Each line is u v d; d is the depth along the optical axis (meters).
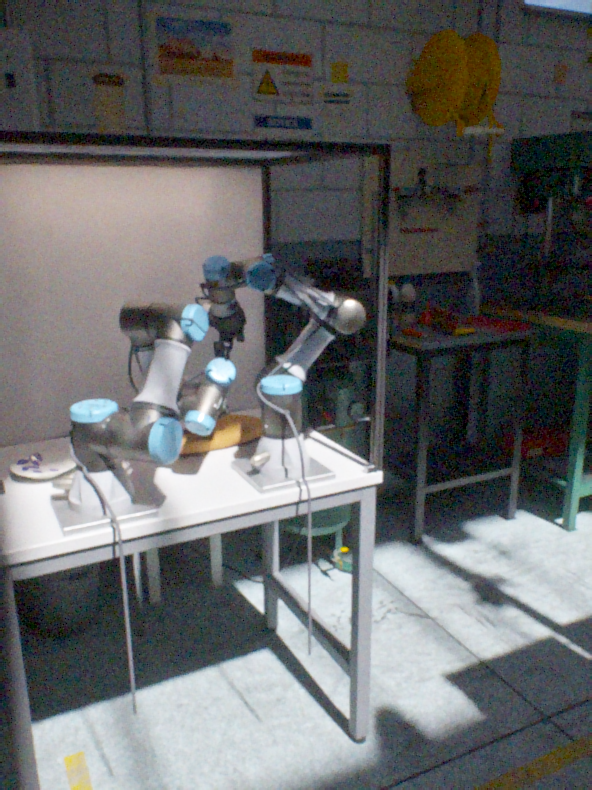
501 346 2.772
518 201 3.171
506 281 3.255
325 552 2.770
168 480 1.548
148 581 2.391
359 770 1.713
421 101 2.720
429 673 2.061
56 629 2.223
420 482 2.754
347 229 2.814
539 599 2.437
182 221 1.854
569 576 2.583
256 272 1.434
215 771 1.713
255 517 1.473
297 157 1.711
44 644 2.207
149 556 2.369
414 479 2.761
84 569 2.201
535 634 2.242
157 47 2.323
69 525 1.303
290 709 1.919
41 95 2.208
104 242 1.778
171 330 1.340
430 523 3.011
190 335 1.347
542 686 2.003
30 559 1.259
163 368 1.325
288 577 2.589
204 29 2.376
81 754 1.767
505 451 3.351
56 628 2.221
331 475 1.541
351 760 1.744
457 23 2.804
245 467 1.579
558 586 2.517
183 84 2.390
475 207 3.032
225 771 1.712
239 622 2.315
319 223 2.751
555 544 2.822
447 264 3.041
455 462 2.988
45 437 1.815
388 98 2.751
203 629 2.279
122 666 2.100
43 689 2.004
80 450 1.331
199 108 2.435
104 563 2.697
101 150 1.569
